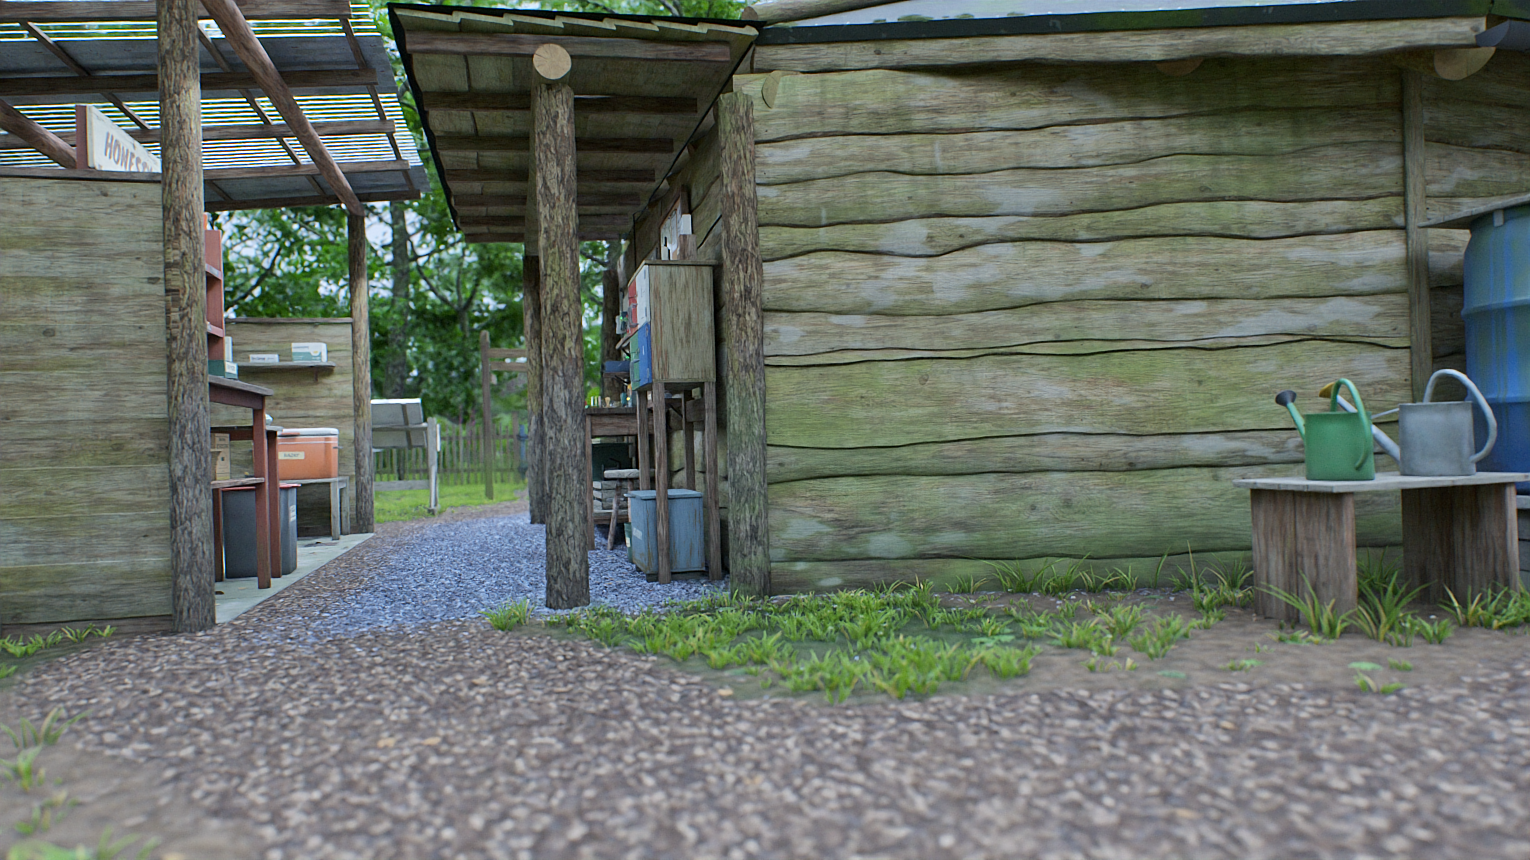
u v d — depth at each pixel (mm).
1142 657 2458
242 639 3118
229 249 38187
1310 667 2299
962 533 3588
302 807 1606
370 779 1733
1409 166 3445
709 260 4381
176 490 3287
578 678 2437
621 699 2213
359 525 7083
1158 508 3534
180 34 3318
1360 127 3482
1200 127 3531
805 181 3650
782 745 1844
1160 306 3539
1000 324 3582
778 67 3737
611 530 5283
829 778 1657
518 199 6198
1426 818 1407
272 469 4638
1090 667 2330
